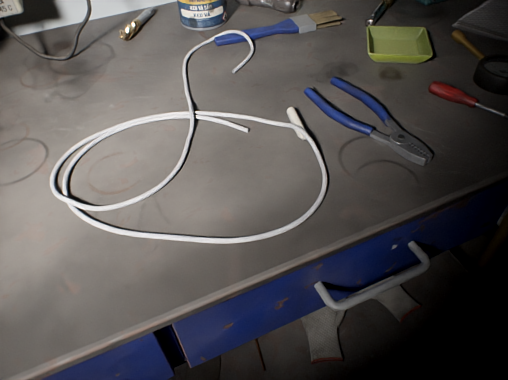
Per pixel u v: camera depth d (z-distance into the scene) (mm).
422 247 485
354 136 478
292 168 446
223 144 479
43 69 622
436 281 1097
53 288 356
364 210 400
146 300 343
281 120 506
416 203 403
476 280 1093
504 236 1167
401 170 435
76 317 336
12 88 588
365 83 554
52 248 386
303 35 658
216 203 415
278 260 365
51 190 440
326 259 403
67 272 366
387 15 694
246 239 376
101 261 373
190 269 362
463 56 590
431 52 562
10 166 470
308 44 637
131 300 344
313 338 986
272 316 438
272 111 520
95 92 570
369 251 432
